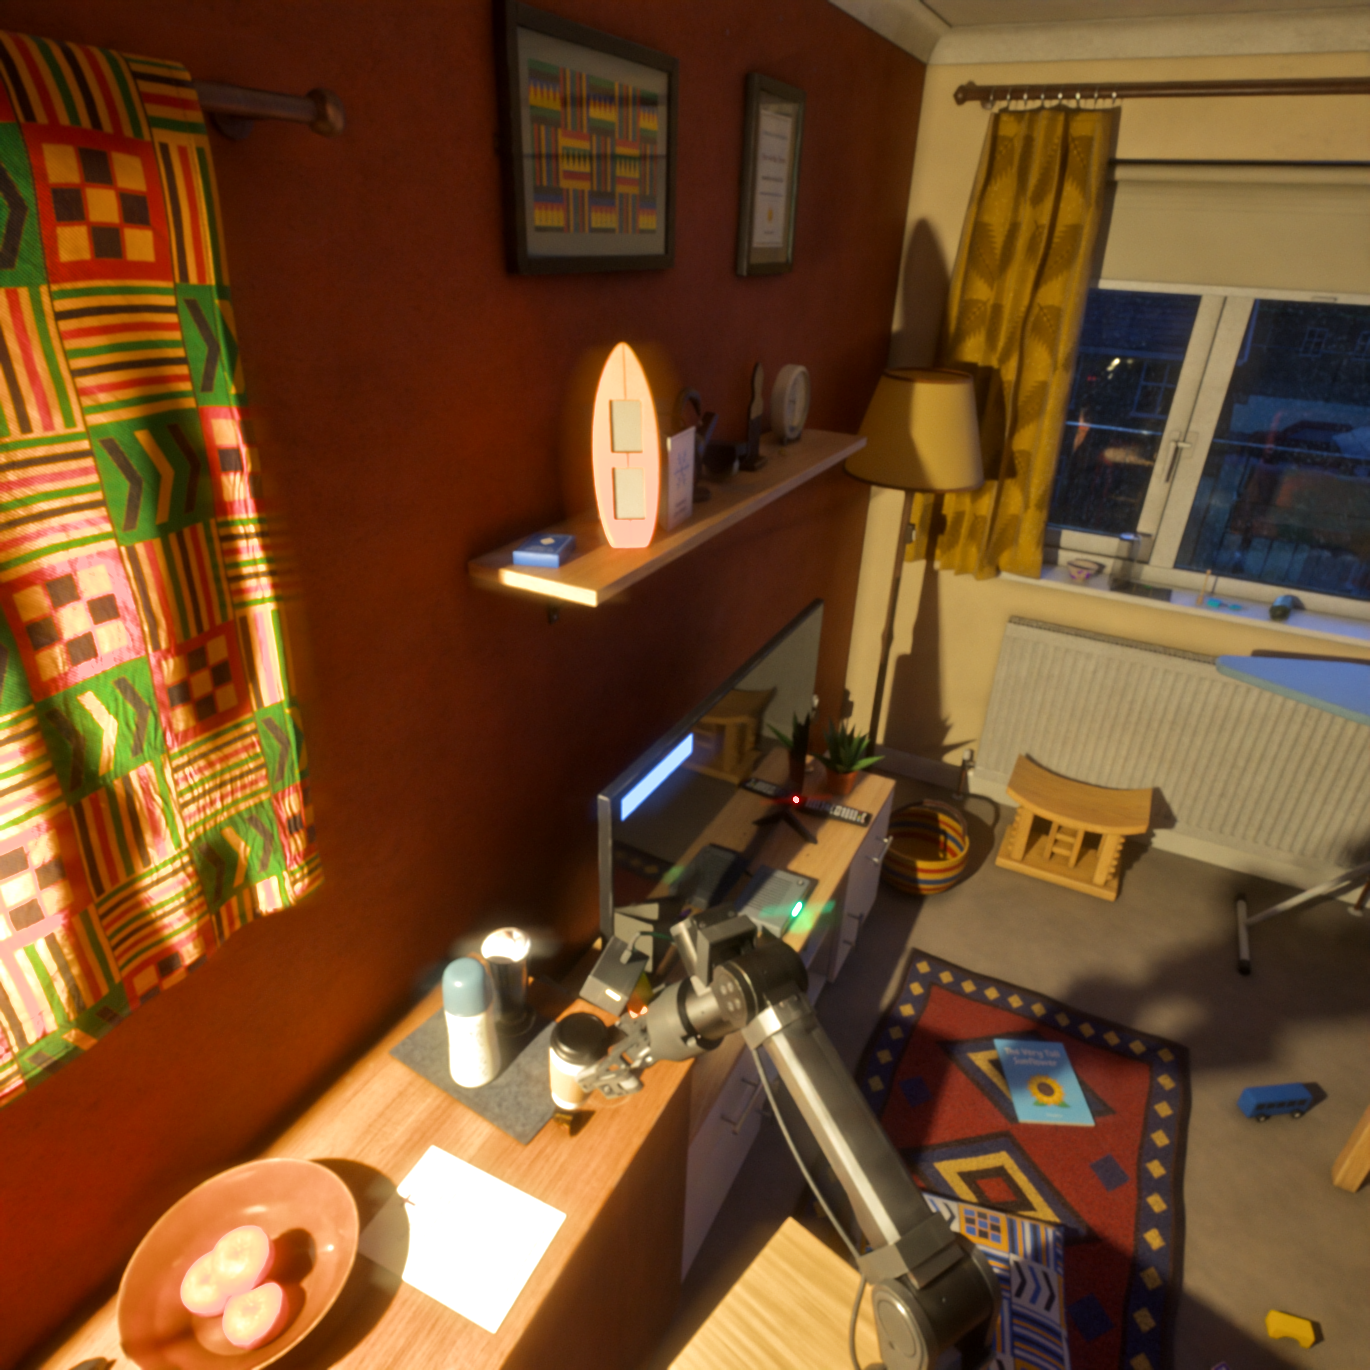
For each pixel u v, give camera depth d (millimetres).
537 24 1107
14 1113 869
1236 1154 2093
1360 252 2312
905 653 3299
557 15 1165
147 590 768
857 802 2447
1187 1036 2398
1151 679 2839
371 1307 1003
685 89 1473
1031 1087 2217
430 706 1278
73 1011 800
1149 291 2549
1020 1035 2373
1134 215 2498
